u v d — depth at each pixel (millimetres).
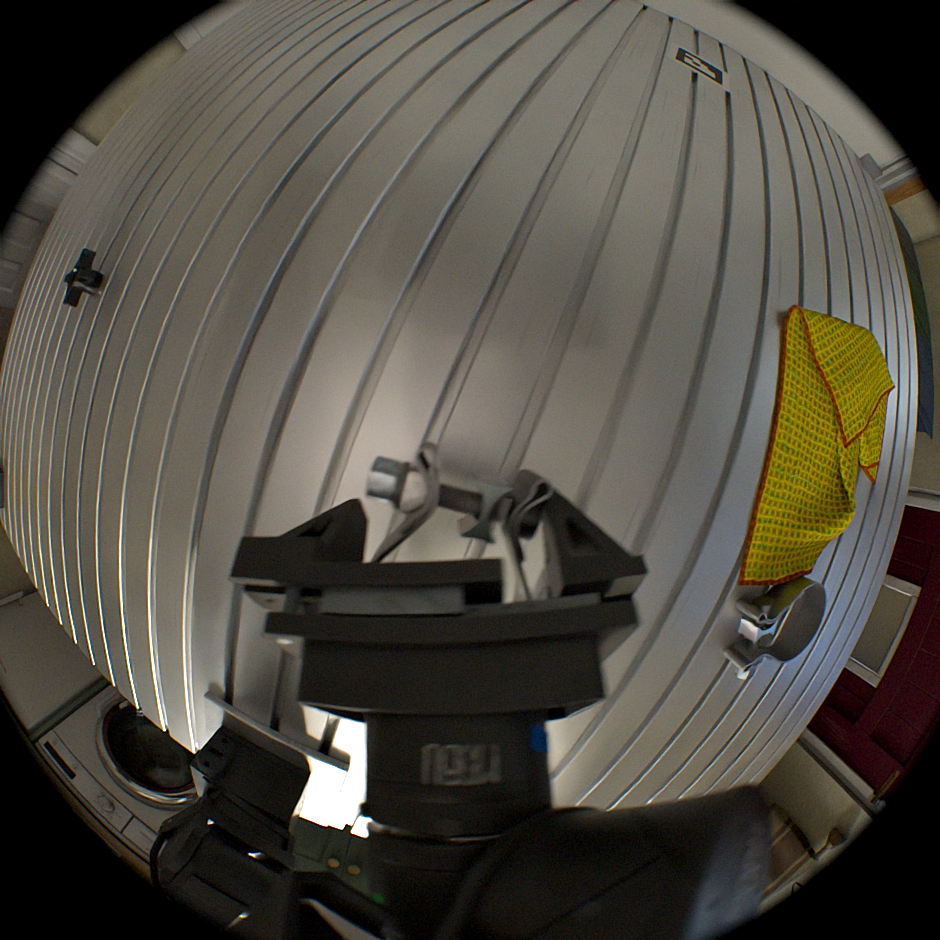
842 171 201
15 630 343
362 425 218
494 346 216
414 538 223
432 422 225
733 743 247
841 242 209
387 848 53
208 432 216
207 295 208
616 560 126
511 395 218
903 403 224
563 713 120
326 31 177
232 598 226
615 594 132
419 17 184
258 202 203
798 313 210
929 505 457
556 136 203
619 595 133
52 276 191
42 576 222
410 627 89
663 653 234
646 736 241
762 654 204
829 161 197
